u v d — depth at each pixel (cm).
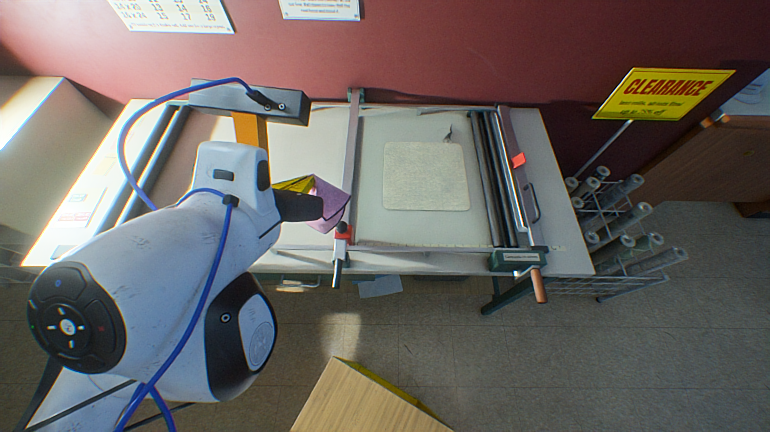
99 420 24.0
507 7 86.4
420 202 94.7
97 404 24.0
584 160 148.7
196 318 19.5
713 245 189.8
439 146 106.8
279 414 140.2
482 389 147.1
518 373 151.0
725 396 148.0
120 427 17.3
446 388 147.0
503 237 89.6
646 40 94.7
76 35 94.6
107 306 16.1
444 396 145.3
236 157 27.6
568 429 139.8
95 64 103.6
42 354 150.4
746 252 187.9
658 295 172.8
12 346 151.9
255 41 95.9
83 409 23.1
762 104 119.9
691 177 155.0
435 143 107.5
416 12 87.8
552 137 134.3
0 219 90.7
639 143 137.4
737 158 151.4
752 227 197.2
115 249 17.6
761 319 167.3
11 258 127.2
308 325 160.2
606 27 91.2
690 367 154.2
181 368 20.6
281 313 163.0
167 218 21.4
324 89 112.2
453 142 108.4
